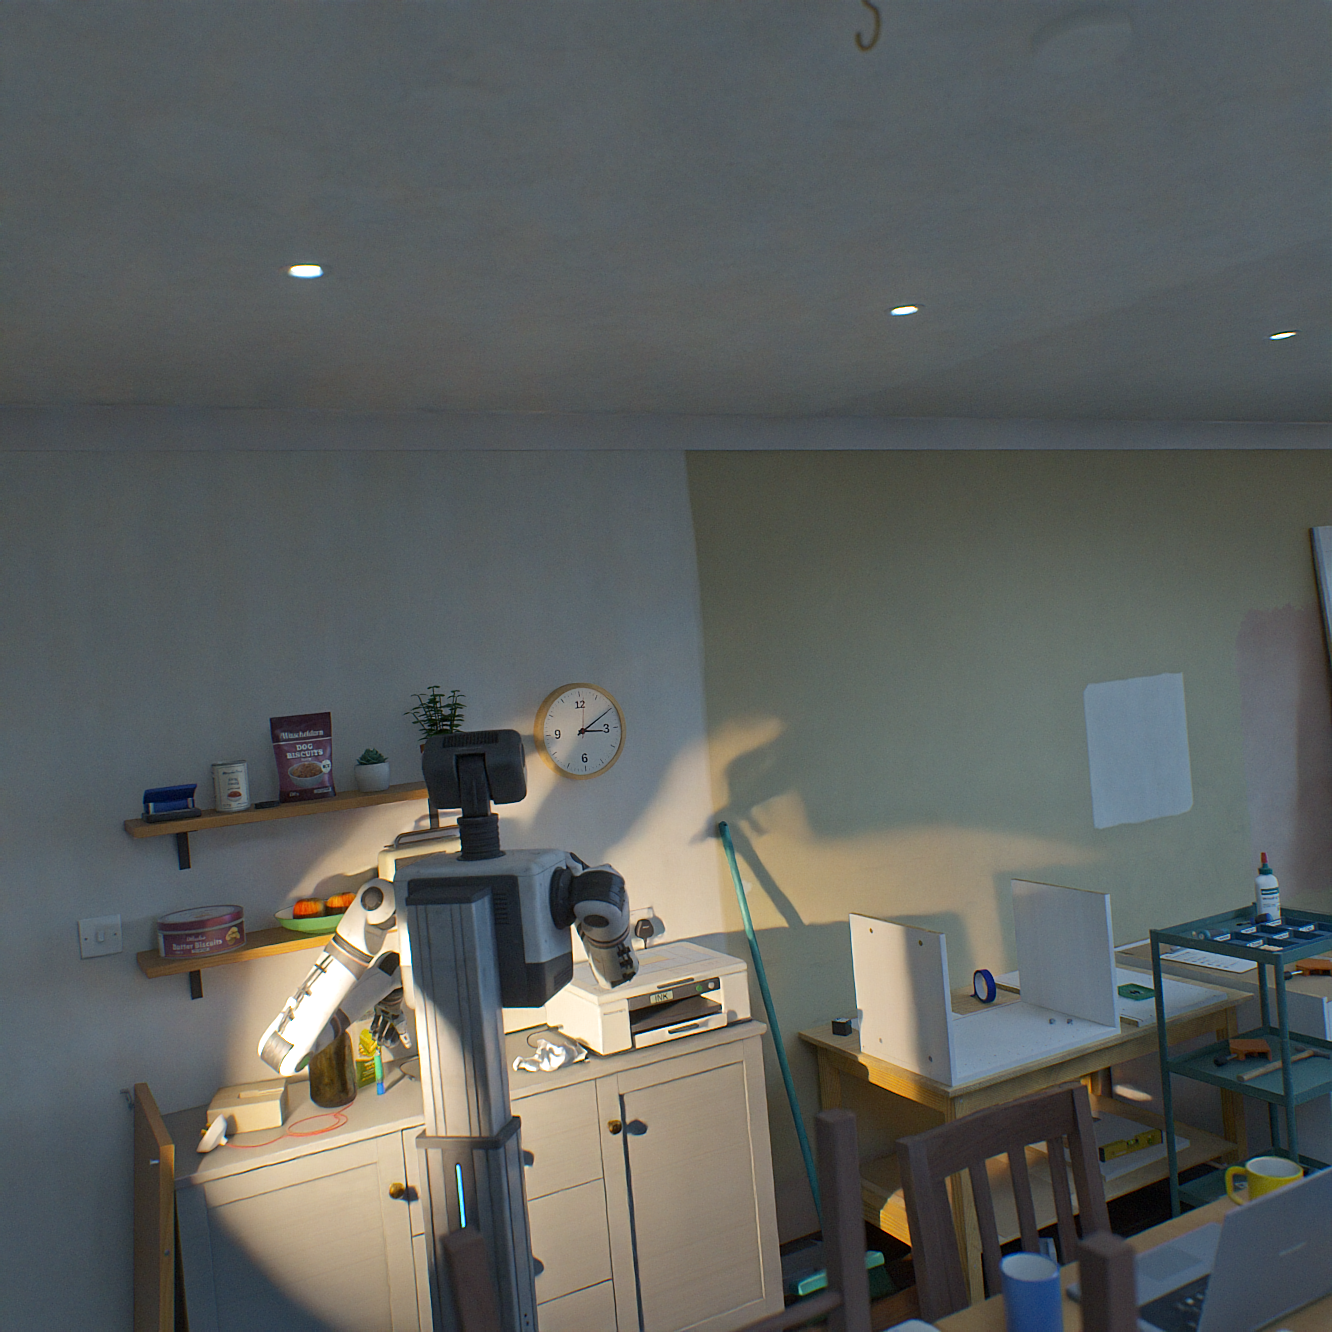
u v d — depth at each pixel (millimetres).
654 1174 2985
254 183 1612
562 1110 2868
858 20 1321
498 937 2307
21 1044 2730
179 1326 2601
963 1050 3338
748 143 1622
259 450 3001
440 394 2957
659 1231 2987
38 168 1509
